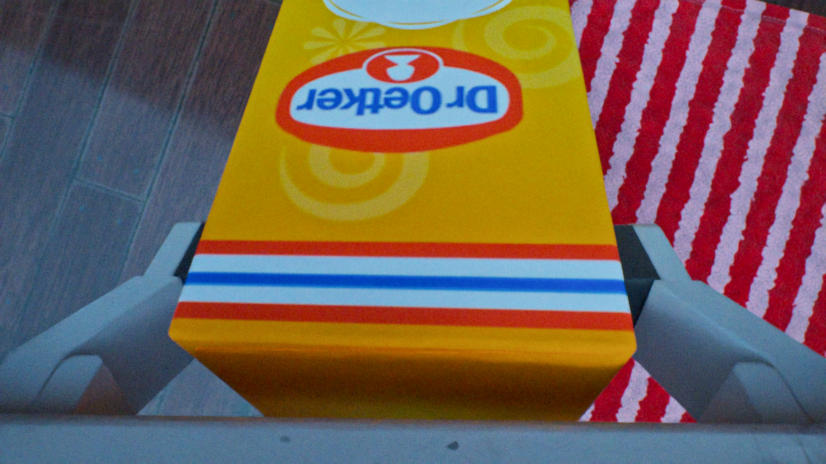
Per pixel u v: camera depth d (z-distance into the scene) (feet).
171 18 1.202
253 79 1.171
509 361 0.212
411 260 0.228
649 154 1.055
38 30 1.237
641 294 0.278
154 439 0.172
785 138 1.029
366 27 0.331
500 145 0.263
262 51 1.173
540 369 0.218
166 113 1.189
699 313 0.250
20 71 1.236
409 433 0.174
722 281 1.026
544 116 0.272
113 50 1.213
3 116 1.234
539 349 0.203
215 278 0.231
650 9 1.072
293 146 0.275
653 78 1.064
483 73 0.296
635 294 0.278
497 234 0.232
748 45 1.047
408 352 0.211
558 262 0.222
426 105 0.284
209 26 1.191
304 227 0.243
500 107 0.279
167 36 1.200
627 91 1.068
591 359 0.205
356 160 0.265
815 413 0.204
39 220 1.207
